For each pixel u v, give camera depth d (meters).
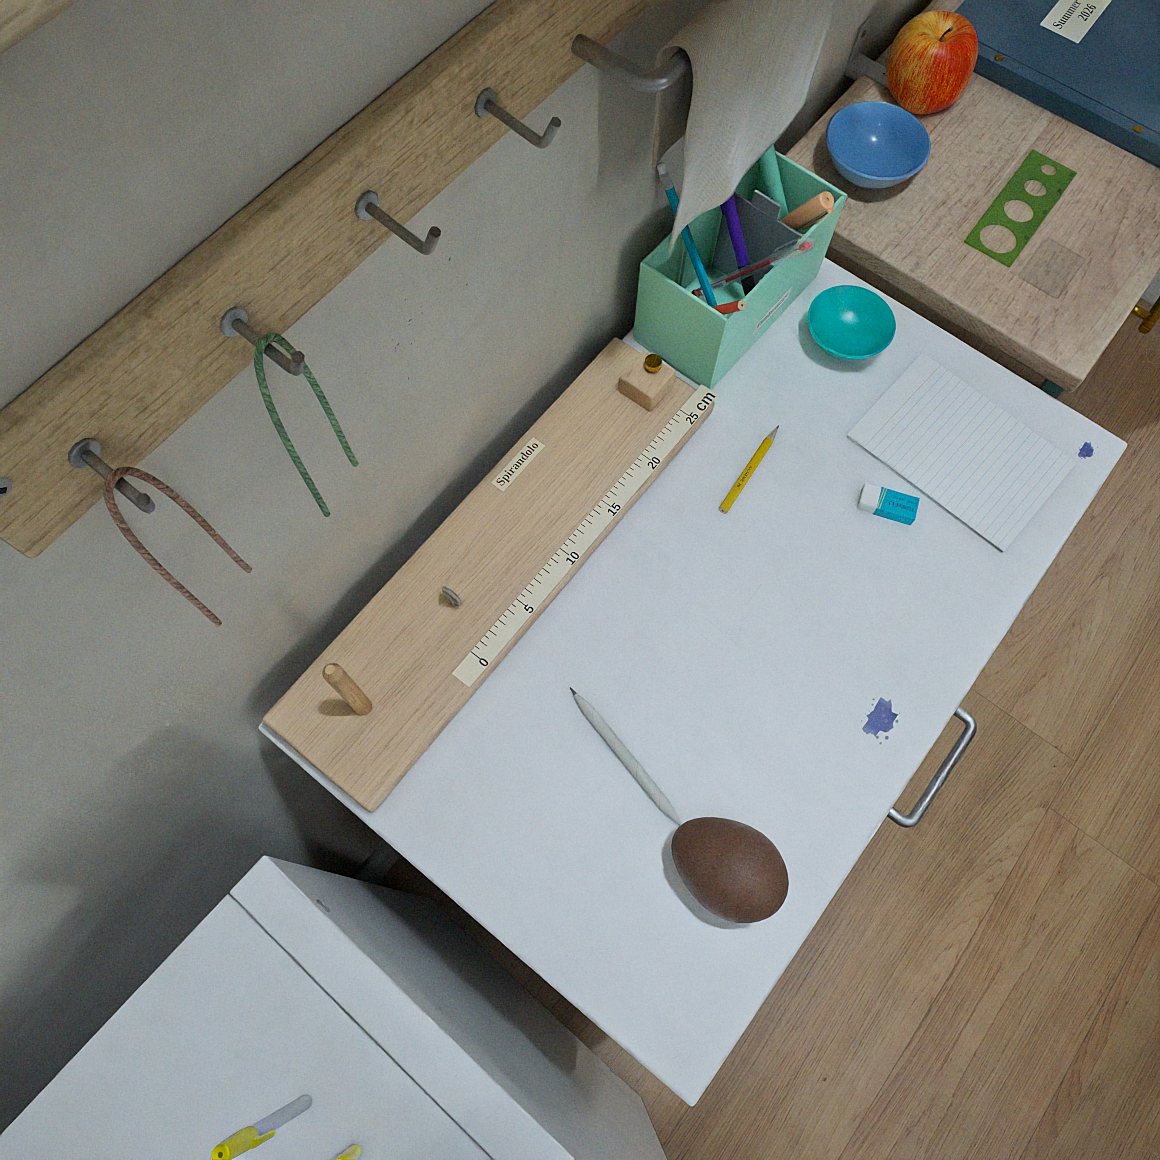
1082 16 0.863
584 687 0.656
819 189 0.715
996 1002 1.262
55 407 0.335
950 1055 1.237
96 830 0.579
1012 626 1.464
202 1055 0.563
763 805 0.628
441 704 0.630
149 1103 0.552
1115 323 0.756
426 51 0.399
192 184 0.341
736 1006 0.582
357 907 0.722
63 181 0.299
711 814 0.626
